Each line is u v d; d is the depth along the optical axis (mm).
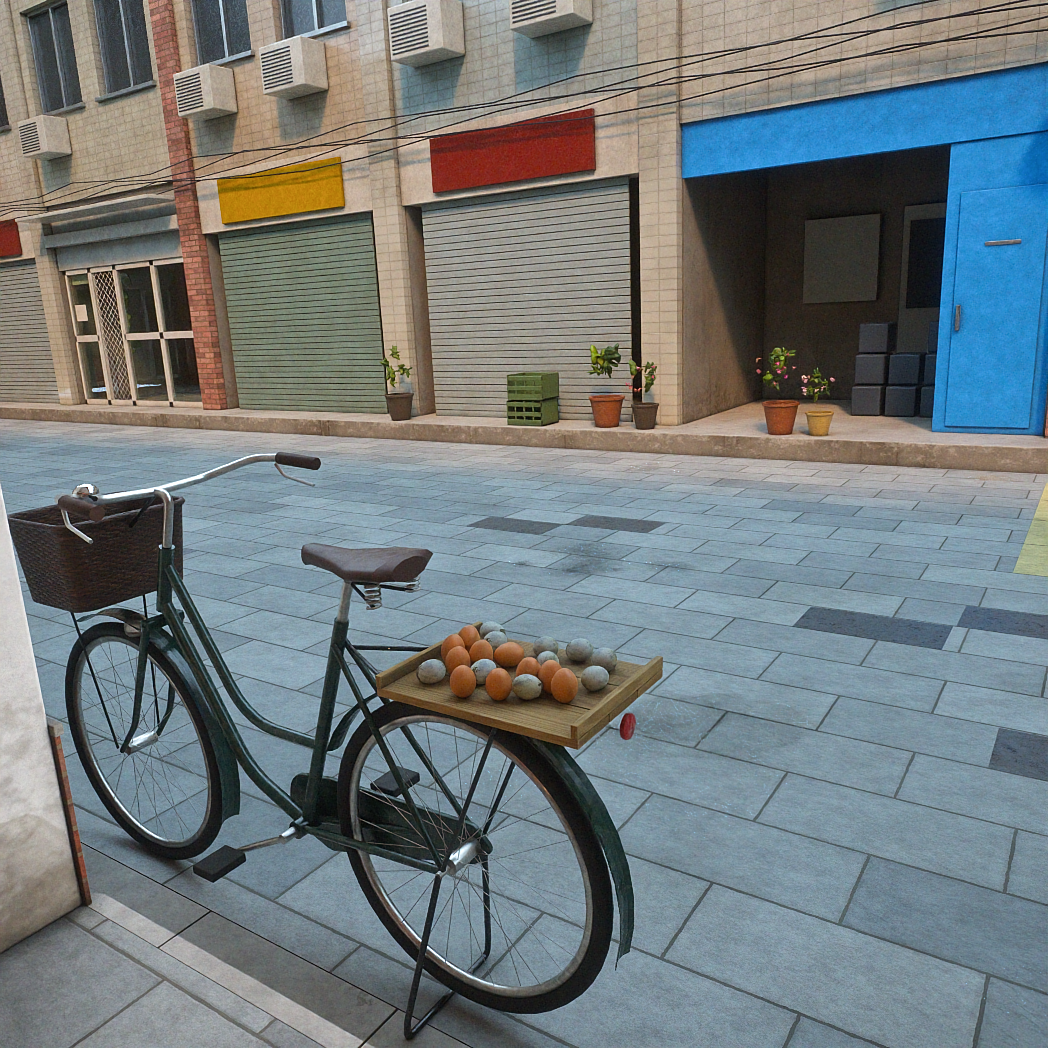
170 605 2066
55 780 2073
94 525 1998
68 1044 1745
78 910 2147
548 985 1637
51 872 2087
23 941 2047
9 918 2013
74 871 2136
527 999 1677
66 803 2093
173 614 2061
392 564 1570
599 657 1507
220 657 2005
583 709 1385
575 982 1585
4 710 1958
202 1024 1778
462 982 1776
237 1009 1813
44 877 2073
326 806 1972
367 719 1710
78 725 2437
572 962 1591
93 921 2105
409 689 1491
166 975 1918
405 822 1833
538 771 1519
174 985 1887
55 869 2094
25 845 2028
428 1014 1759
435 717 1641
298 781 2009
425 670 1491
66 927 2088
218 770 2064
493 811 1715
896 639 3569
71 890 2134
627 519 5787
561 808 1509
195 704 2087
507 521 5894
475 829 1722
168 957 1972
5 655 1948
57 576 2019
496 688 1406
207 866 1923
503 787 1687
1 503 1910
